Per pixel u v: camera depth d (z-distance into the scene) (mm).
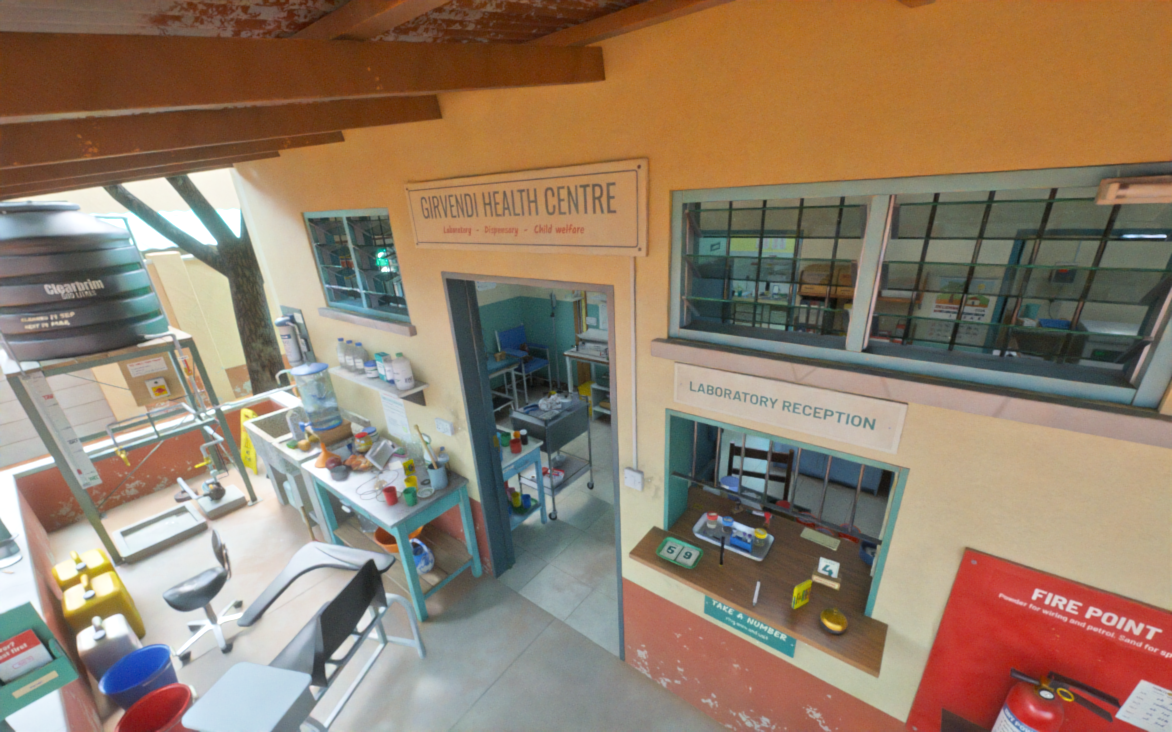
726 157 1330
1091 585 1148
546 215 1775
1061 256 5210
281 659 2078
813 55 1129
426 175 2157
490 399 2744
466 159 1965
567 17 1198
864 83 1089
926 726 1530
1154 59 833
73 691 2154
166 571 3330
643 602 2247
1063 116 920
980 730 1408
